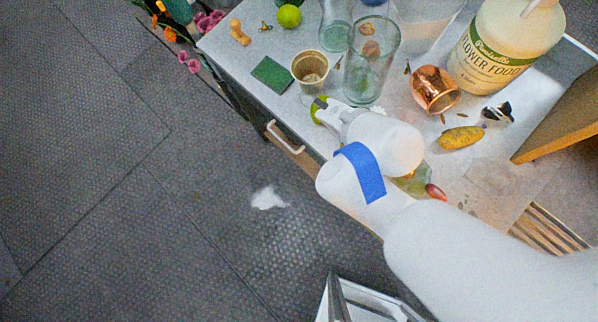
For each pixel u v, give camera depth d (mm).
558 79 668
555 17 489
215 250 1522
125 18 2056
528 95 668
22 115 1946
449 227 221
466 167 644
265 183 1587
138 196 1665
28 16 2205
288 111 741
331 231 1473
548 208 598
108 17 2083
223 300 1449
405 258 237
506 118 642
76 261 1611
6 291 1626
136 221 1626
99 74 1946
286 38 801
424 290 216
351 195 369
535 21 490
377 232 417
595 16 1580
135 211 1643
